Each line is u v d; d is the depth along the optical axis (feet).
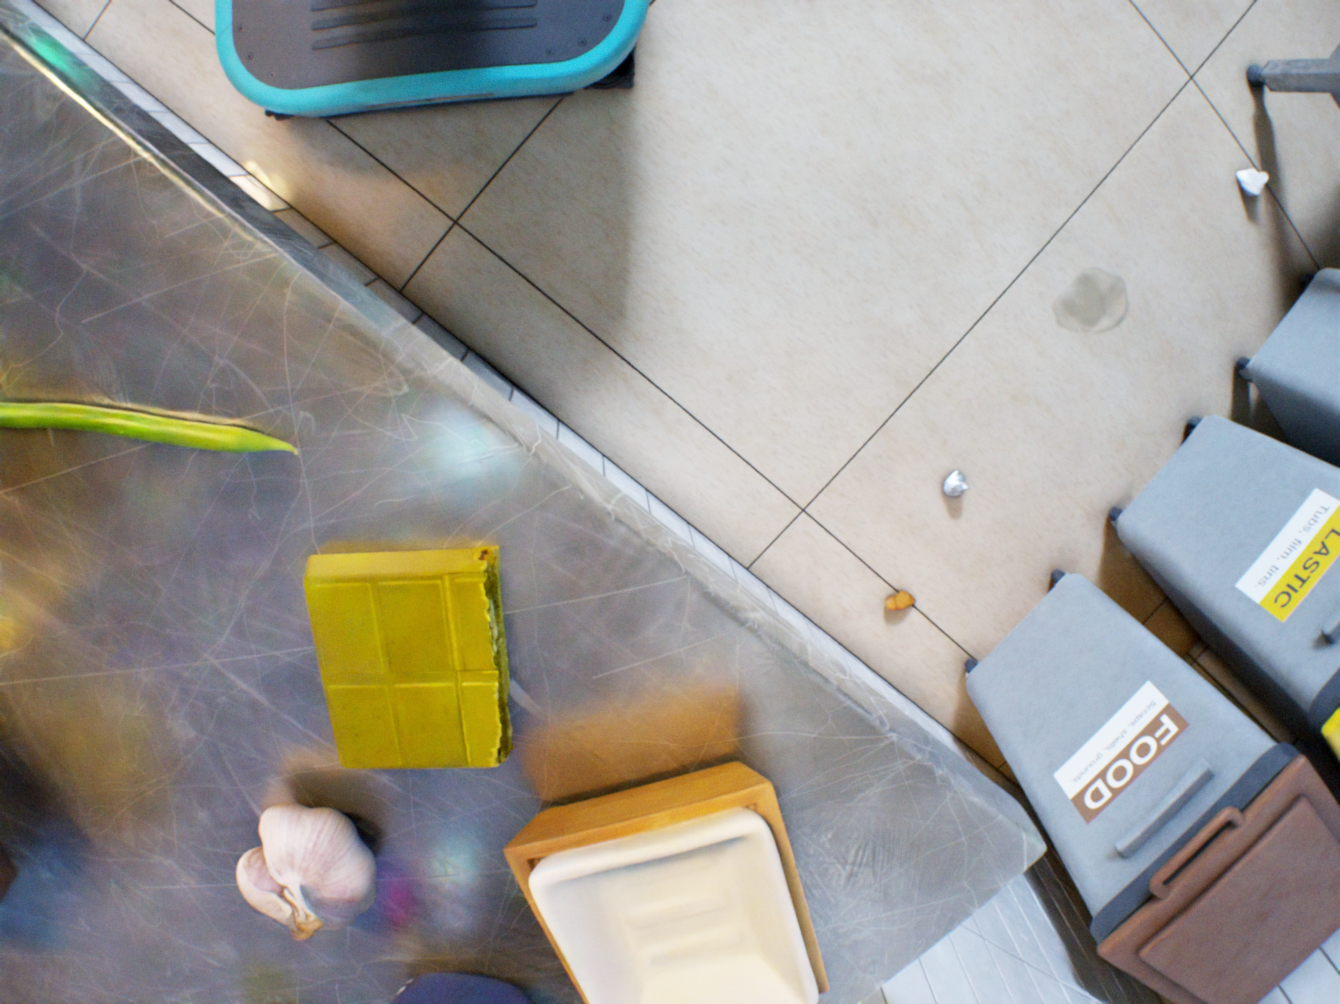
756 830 1.012
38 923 1.205
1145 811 3.094
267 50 2.805
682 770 1.164
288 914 0.999
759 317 4.107
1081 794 3.427
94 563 1.001
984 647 4.814
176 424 0.934
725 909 1.162
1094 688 3.760
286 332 0.933
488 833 1.177
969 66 3.763
